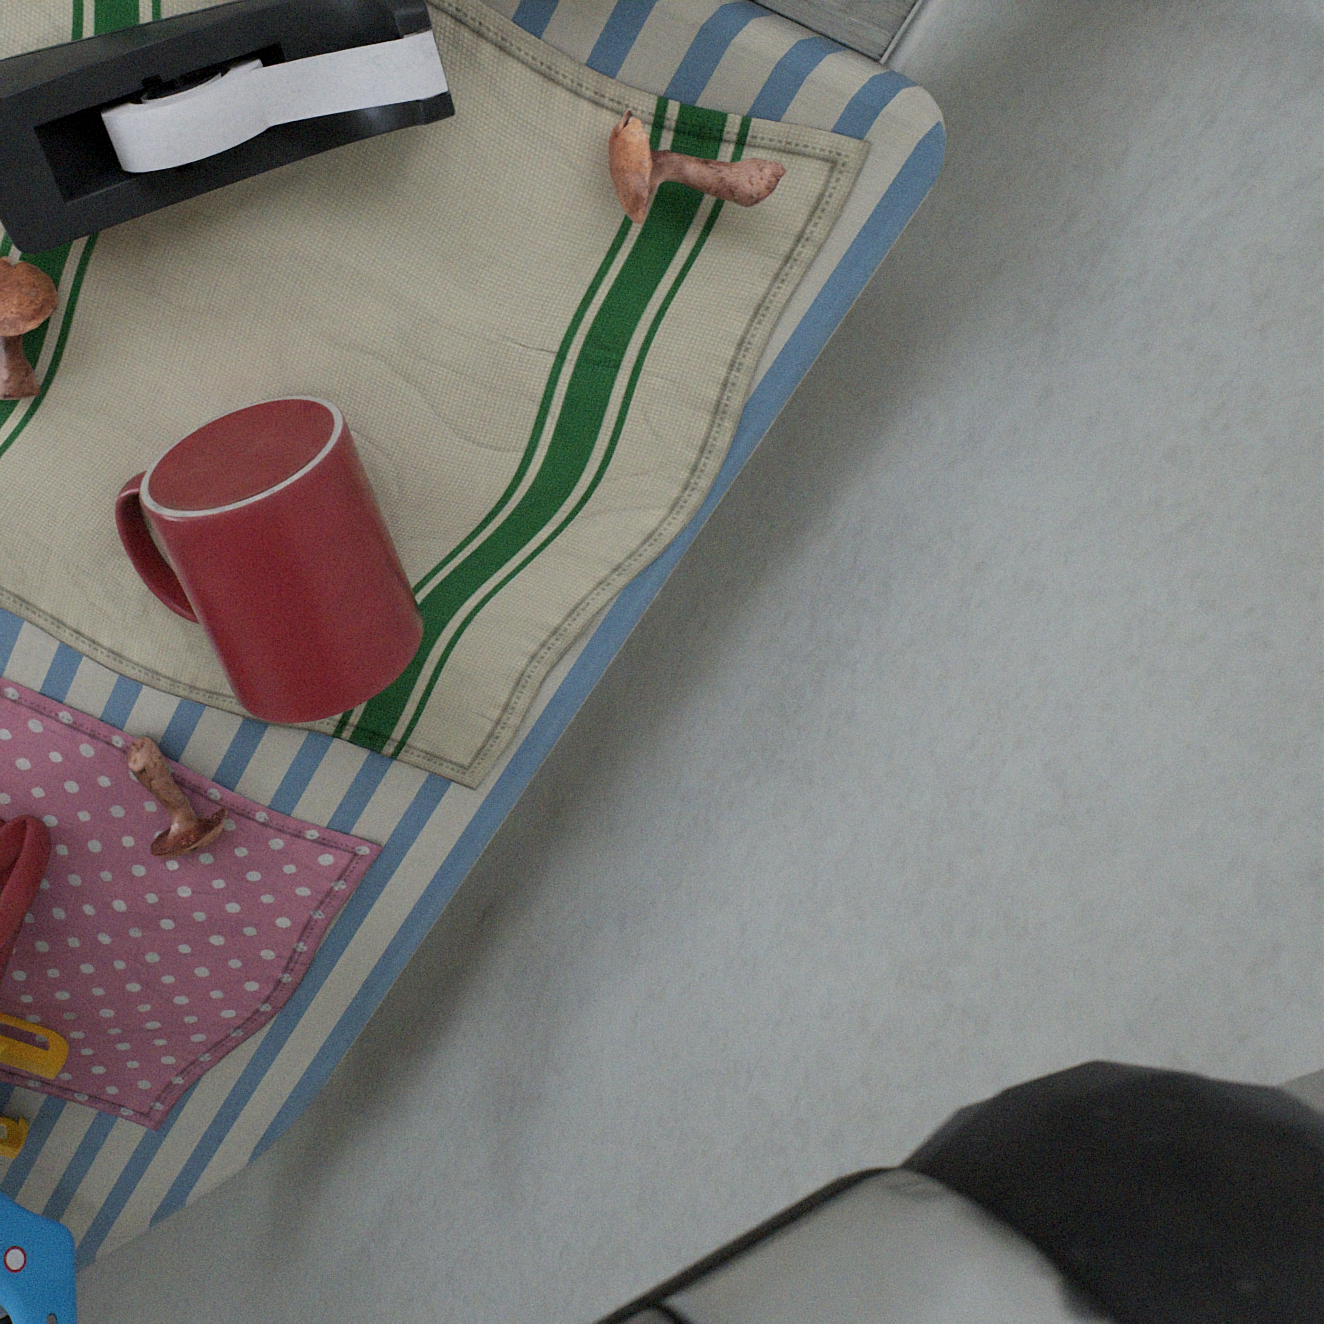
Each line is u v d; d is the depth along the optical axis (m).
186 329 0.495
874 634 0.497
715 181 0.434
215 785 0.598
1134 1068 0.063
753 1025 0.473
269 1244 0.871
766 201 0.461
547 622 0.545
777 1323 0.051
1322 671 0.317
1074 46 0.526
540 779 0.747
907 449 0.526
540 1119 0.593
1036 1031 0.355
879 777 0.461
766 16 0.443
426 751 0.583
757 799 0.529
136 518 0.526
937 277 0.555
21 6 0.443
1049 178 0.506
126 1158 0.728
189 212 0.474
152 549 0.535
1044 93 0.533
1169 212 0.434
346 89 0.395
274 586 0.447
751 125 0.449
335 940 0.642
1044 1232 0.054
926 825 0.428
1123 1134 0.056
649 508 0.521
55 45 0.438
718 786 0.561
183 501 0.454
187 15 0.419
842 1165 0.404
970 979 0.385
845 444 0.573
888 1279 0.052
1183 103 0.449
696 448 0.507
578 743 0.717
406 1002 0.808
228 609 0.456
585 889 0.640
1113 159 0.473
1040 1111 0.060
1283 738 0.320
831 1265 0.054
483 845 0.612
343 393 0.503
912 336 0.556
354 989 0.657
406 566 0.538
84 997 0.668
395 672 0.479
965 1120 0.065
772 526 0.606
